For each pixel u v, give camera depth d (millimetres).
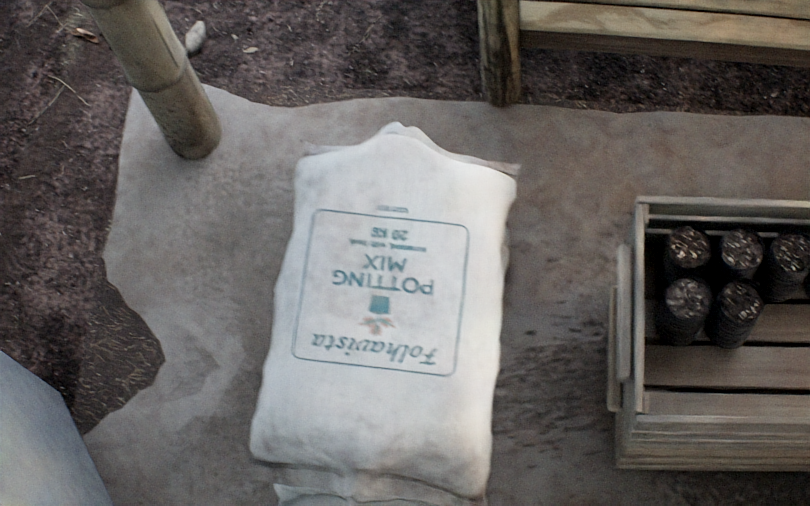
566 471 1913
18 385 1759
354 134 2163
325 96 2202
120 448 1986
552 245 2055
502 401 1964
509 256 2055
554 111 2149
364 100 2191
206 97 2083
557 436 1935
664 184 2079
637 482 1896
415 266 1617
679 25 1921
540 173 2106
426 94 2186
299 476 1640
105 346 2060
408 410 1549
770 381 1734
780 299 1757
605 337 1988
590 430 1934
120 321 2075
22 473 1520
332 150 1808
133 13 1717
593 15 1940
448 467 1573
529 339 1998
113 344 2055
